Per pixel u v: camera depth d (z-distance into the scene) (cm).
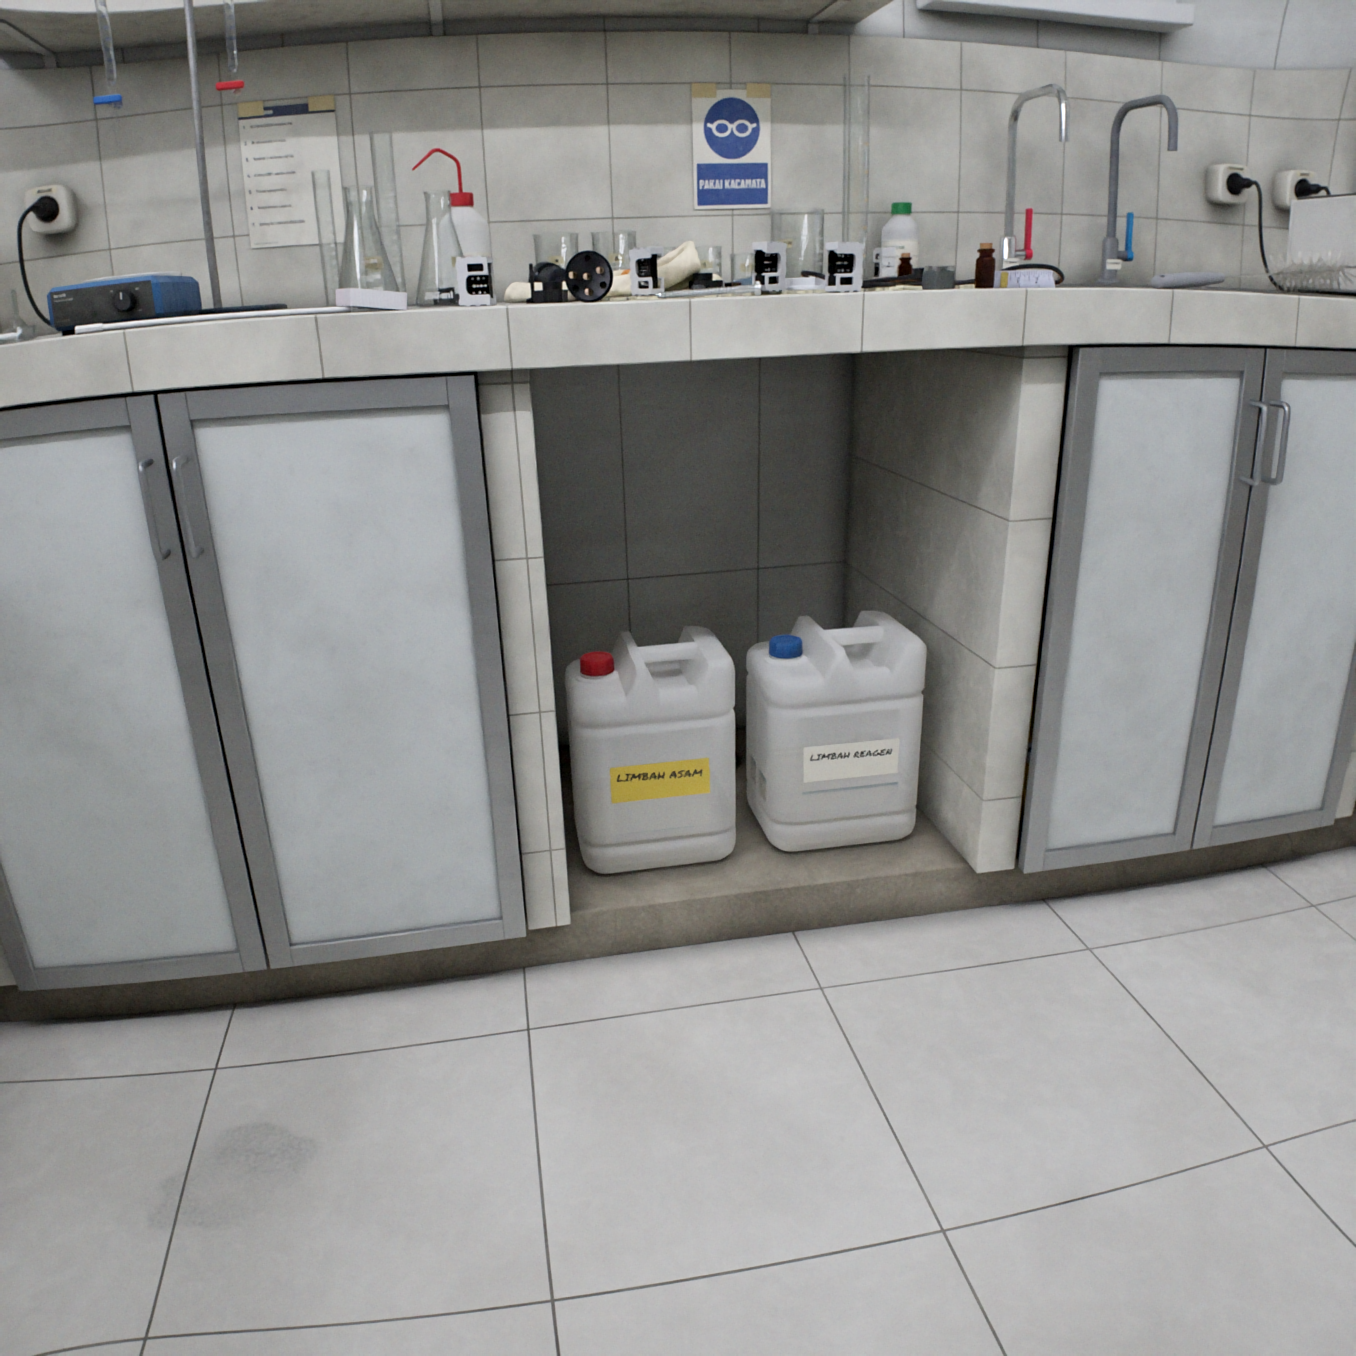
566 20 152.6
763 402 178.7
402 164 155.4
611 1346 90.3
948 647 150.5
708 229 166.3
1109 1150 109.0
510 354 109.5
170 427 107.1
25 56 140.7
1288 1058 119.3
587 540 182.0
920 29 161.1
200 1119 118.0
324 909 130.8
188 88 145.7
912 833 159.6
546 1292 96.1
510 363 109.8
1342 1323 87.1
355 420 110.7
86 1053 128.4
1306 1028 124.0
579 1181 109.0
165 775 121.1
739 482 183.0
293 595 116.2
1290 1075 116.5
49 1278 95.3
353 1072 125.6
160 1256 98.7
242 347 104.8
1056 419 125.7
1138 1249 96.1
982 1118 115.0
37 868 122.3
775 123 162.2
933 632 155.3
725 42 156.6
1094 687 138.7
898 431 161.7
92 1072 125.0
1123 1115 113.7
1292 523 135.1
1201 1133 109.8
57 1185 106.8
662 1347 90.1
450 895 133.2
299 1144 114.5
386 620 119.0
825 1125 115.2
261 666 118.4
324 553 115.1
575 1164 111.2
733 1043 128.3
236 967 130.9
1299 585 138.8
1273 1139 107.4
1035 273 124.3
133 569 112.2
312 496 112.7
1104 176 173.4
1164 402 125.8
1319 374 128.0
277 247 156.4
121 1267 97.0
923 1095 118.9
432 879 132.0
